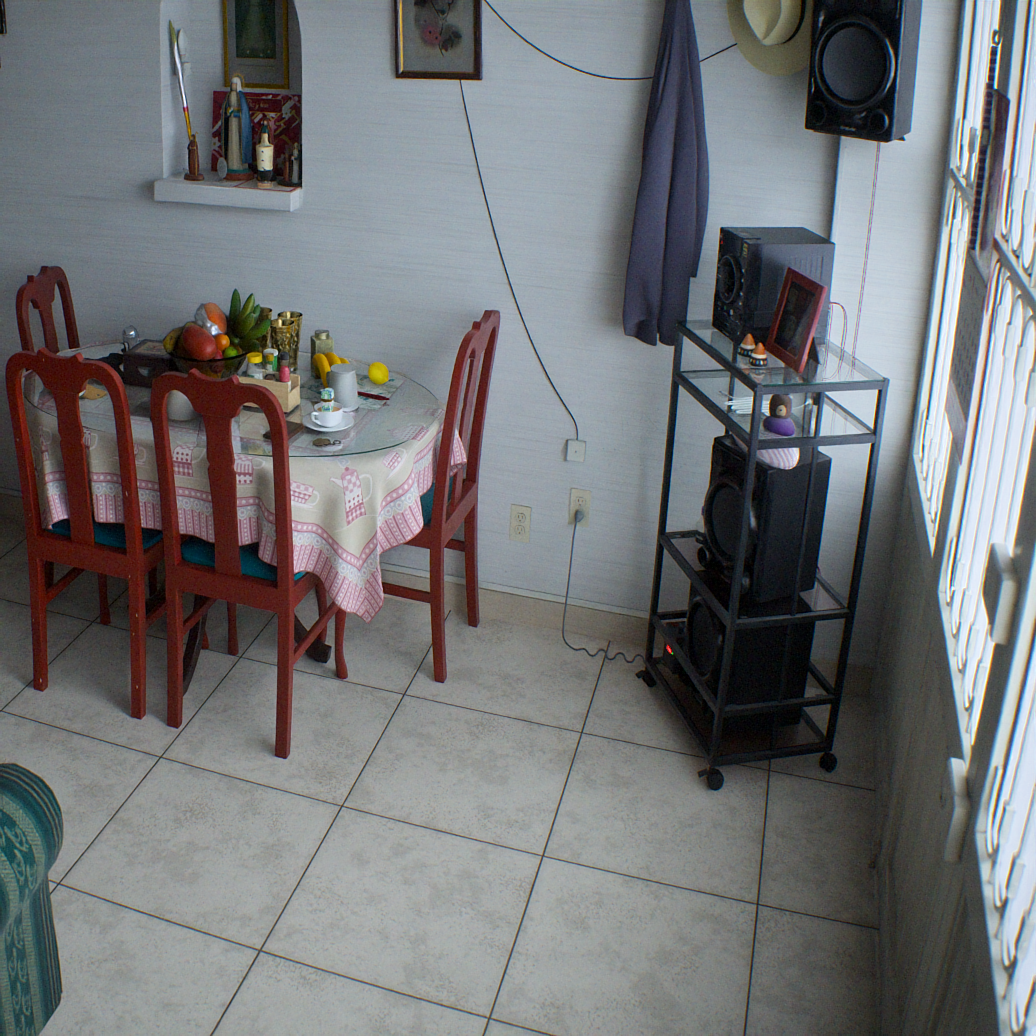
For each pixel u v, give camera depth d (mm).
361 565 3530
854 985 2713
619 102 3673
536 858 3182
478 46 3768
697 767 3509
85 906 3032
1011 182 2432
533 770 3524
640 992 2744
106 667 4037
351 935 2944
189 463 3505
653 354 3846
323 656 4048
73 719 3770
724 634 3444
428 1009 2725
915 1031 2176
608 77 3659
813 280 3118
